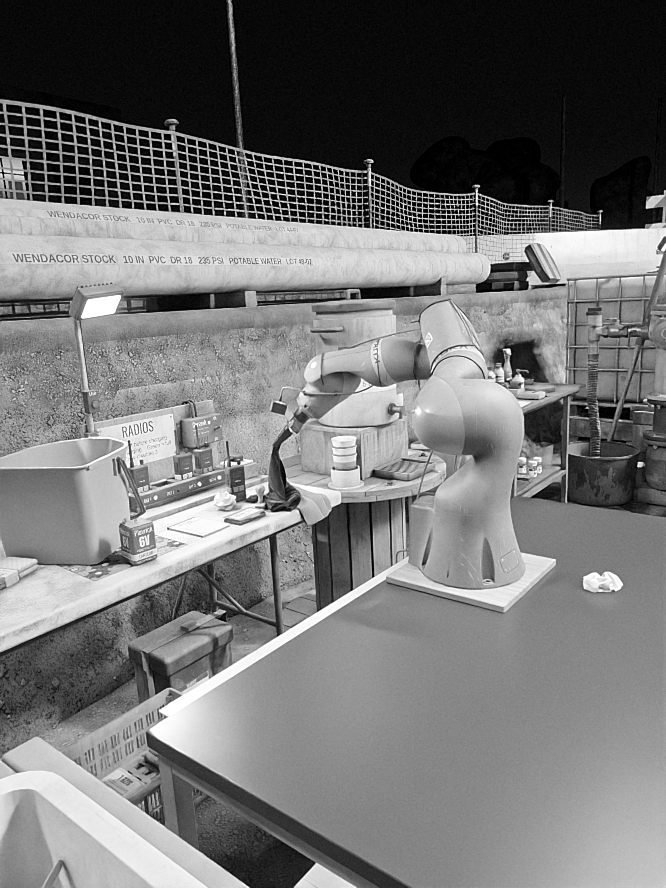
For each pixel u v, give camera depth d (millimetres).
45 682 2320
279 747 992
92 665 2451
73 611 1467
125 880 569
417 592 1481
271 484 2069
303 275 4230
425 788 894
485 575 1466
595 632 1271
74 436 2751
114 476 1742
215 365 3330
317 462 2585
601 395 5337
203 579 2978
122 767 2010
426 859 782
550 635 1269
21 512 1652
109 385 2882
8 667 2279
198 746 1003
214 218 4298
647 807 842
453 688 1116
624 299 5058
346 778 920
